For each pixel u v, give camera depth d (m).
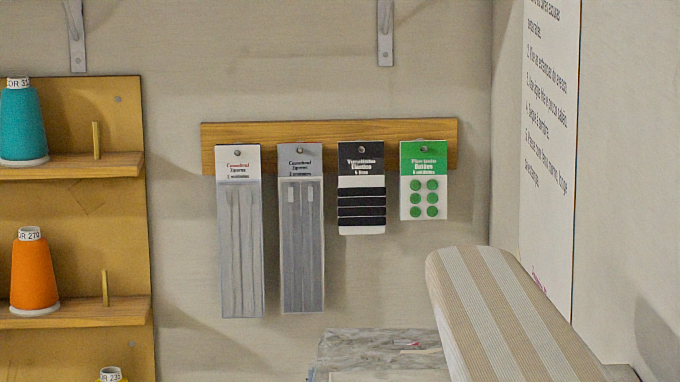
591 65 1.214
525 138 1.556
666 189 0.979
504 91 1.710
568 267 1.328
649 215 1.028
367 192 1.804
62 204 1.830
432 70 1.816
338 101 1.822
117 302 1.838
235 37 1.794
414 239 1.875
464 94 1.826
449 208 1.866
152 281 1.875
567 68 1.311
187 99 1.813
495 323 0.863
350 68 1.811
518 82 1.604
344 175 1.800
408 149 1.778
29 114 1.734
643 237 1.047
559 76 1.351
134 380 1.898
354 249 1.875
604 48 1.162
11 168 1.733
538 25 1.459
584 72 1.243
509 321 0.867
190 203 1.849
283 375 1.918
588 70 1.226
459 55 1.812
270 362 1.912
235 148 1.768
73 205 1.831
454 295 0.915
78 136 1.807
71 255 1.849
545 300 0.903
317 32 1.797
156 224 1.855
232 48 1.798
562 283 1.360
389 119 1.820
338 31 1.798
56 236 1.841
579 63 1.264
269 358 1.911
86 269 1.855
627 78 1.085
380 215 1.813
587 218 1.245
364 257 1.879
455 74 1.819
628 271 1.096
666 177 0.979
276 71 1.808
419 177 1.788
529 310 0.885
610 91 1.144
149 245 1.859
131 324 1.789
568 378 0.777
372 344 1.709
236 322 1.895
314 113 1.824
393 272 1.886
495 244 1.816
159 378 1.912
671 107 0.962
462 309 0.889
